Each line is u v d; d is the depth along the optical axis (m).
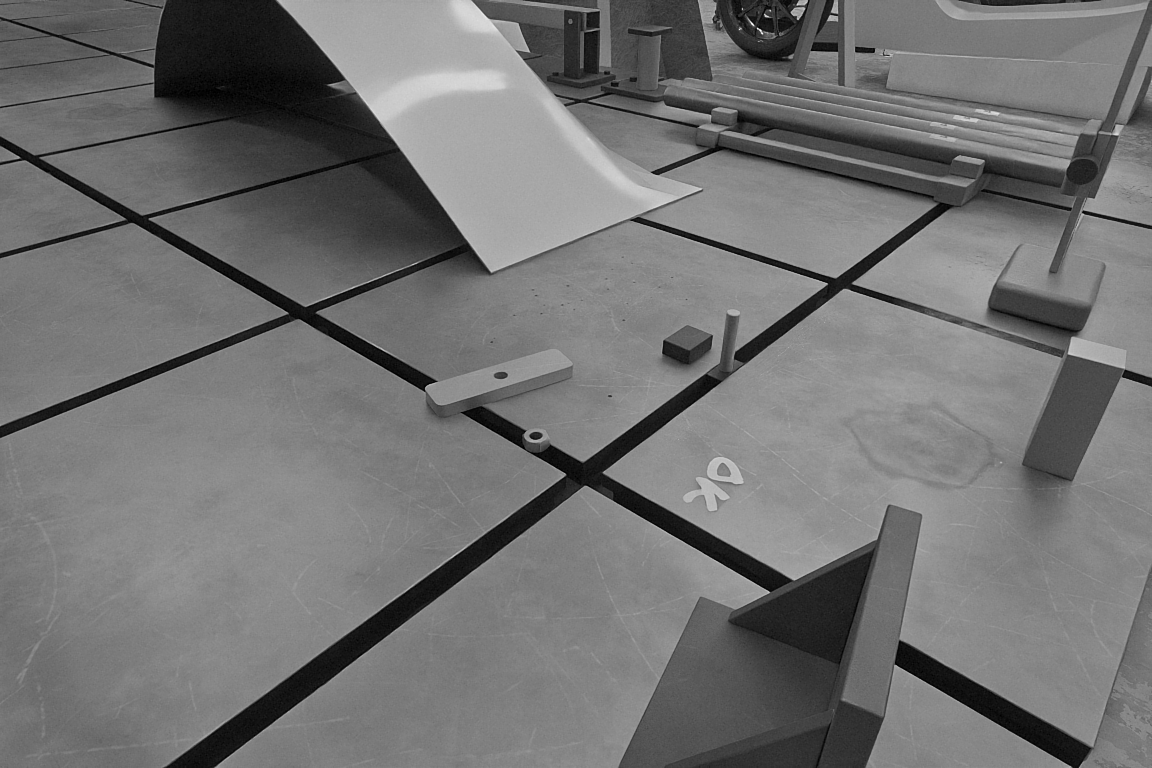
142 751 0.392
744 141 1.255
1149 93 3.468
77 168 1.163
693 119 1.448
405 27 0.991
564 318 0.784
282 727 0.404
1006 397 0.673
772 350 0.736
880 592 0.324
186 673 0.430
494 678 0.430
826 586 0.399
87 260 0.888
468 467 0.584
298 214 1.016
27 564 0.497
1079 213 0.775
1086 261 0.837
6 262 0.880
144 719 0.407
